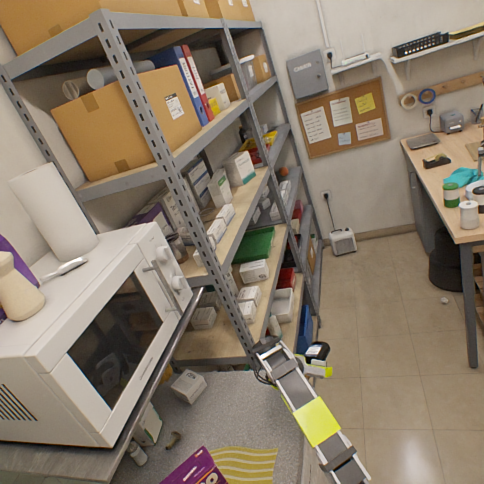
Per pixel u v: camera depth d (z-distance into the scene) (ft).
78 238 2.855
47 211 2.697
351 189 10.490
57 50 2.991
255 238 7.209
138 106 3.073
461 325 7.208
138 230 2.973
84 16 3.021
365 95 9.078
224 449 3.433
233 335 4.867
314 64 8.784
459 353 6.683
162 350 2.789
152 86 3.594
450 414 5.788
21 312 2.152
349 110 9.353
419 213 9.021
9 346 1.961
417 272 9.043
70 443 2.265
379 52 8.510
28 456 2.384
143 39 4.433
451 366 6.512
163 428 3.901
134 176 3.463
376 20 8.234
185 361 4.795
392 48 8.252
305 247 8.816
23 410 2.179
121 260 2.543
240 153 6.304
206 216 5.516
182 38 5.997
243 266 5.919
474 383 6.091
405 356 7.034
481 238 4.969
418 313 7.870
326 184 10.593
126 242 2.808
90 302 2.206
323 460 2.241
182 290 3.225
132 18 3.162
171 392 4.329
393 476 5.299
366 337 7.789
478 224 5.064
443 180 6.625
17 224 3.188
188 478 2.576
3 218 3.075
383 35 8.353
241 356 4.476
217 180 5.510
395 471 5.348
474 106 8.653
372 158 9.885
